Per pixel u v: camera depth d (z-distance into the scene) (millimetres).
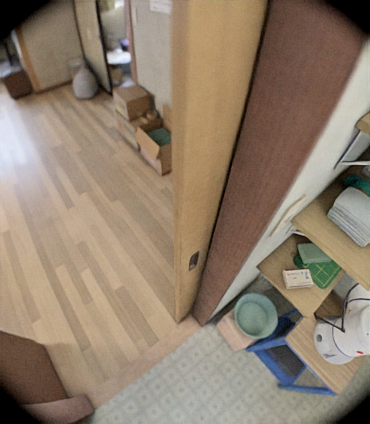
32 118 2831
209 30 207
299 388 1009
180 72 236
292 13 201
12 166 2273
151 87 2223
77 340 1366
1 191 2061
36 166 2280
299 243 969
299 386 1028
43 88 3235
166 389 1238
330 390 768
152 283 1619
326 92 222
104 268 1667
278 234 677
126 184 2174
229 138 366
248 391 1243
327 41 192
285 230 729
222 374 1298
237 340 1258
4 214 1904
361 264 546
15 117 2853
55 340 1353
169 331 1436
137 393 1216
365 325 635
